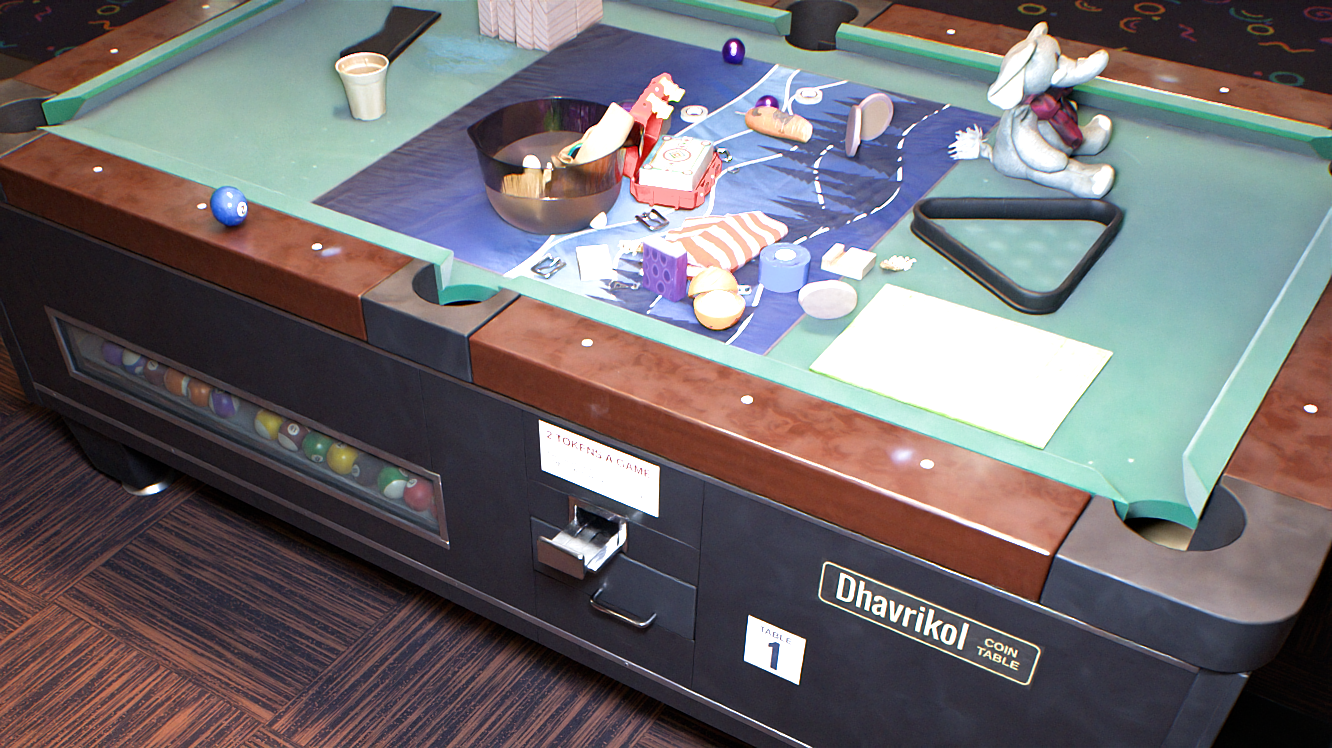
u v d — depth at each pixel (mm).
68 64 2405
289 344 2022
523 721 2360
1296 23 4226
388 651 2494
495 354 1728
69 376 2517
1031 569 1437
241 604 2599
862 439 1557
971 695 1643
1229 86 2141
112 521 2790
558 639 2109
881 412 1592
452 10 2606
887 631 1658
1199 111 2087
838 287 1736
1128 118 2172
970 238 1936
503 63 2425
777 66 2362
